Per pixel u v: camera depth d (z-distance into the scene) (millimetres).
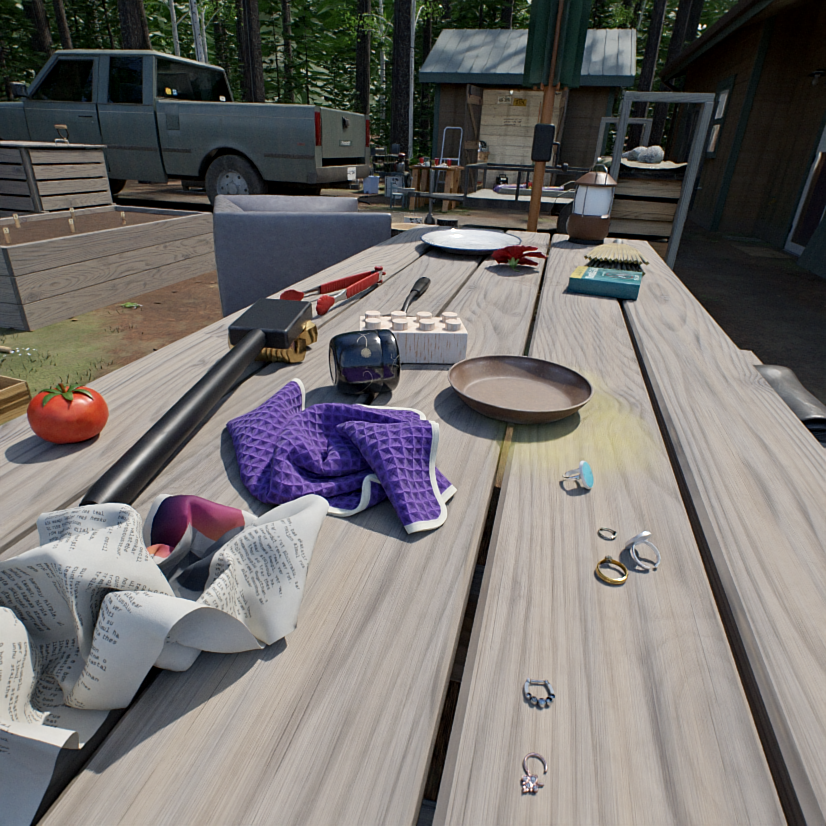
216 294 3754
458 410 549
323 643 288
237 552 298
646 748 244
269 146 6434
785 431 537
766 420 558
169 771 227
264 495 388
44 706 248
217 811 214
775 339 3343
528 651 289
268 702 256
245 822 211
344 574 334
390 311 865
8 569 241
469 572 347
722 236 7571
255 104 6315
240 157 6633
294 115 6232
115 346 2767
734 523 398
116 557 253
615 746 245
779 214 7116
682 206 2873
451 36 10881
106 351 2699
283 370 627
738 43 8188
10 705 223
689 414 564
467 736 246
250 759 233
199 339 710
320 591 321
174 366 624
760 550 372
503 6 16015
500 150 13176
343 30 22281
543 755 240
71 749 237
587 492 427
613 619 311
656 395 616
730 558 363
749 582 343
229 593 276
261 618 283
